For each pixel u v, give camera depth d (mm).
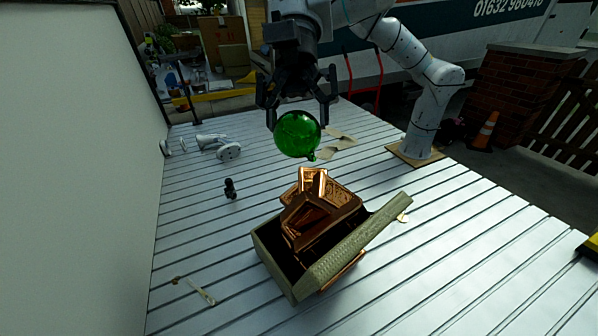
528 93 2248
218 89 1868
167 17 15408
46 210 351
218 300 563
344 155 1087
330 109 1563
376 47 1906
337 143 1178
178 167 1037
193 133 1308
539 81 2150
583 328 500
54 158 399
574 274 598
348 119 1425
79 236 403
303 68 354
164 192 896
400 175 966
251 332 506
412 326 510
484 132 2507
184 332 509
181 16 15697
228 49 2037
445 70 793
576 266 616
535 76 2166
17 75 372
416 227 747
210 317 532
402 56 832
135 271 548
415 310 546
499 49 2354
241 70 2249
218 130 1333
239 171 999
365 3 407
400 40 790
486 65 2516
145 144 885
